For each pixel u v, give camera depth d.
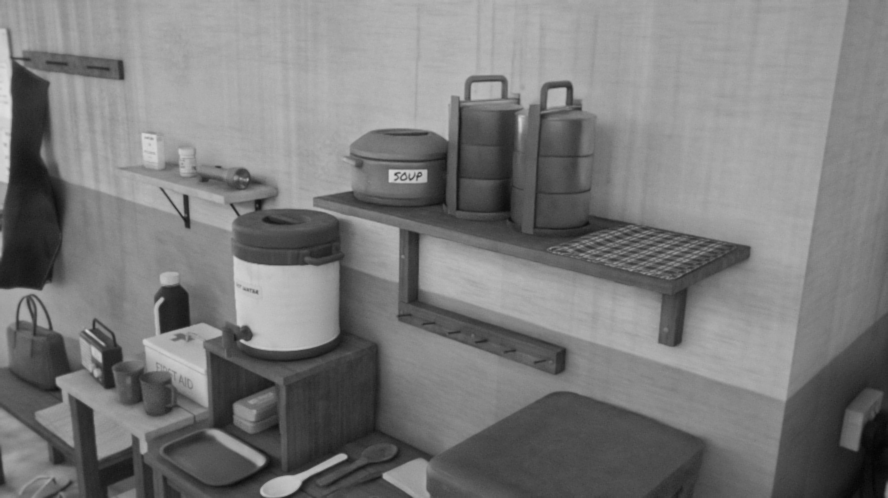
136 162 2.640
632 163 1.477
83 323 3.129
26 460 3.414
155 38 2.429
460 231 1.404
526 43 1.578
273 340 1.865
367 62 1.870
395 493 1.794
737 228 1.372
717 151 1.370
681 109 1.397
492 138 1.450
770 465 1.414
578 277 1.600
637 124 1.456
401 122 1.835
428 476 1.294
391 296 1.965
